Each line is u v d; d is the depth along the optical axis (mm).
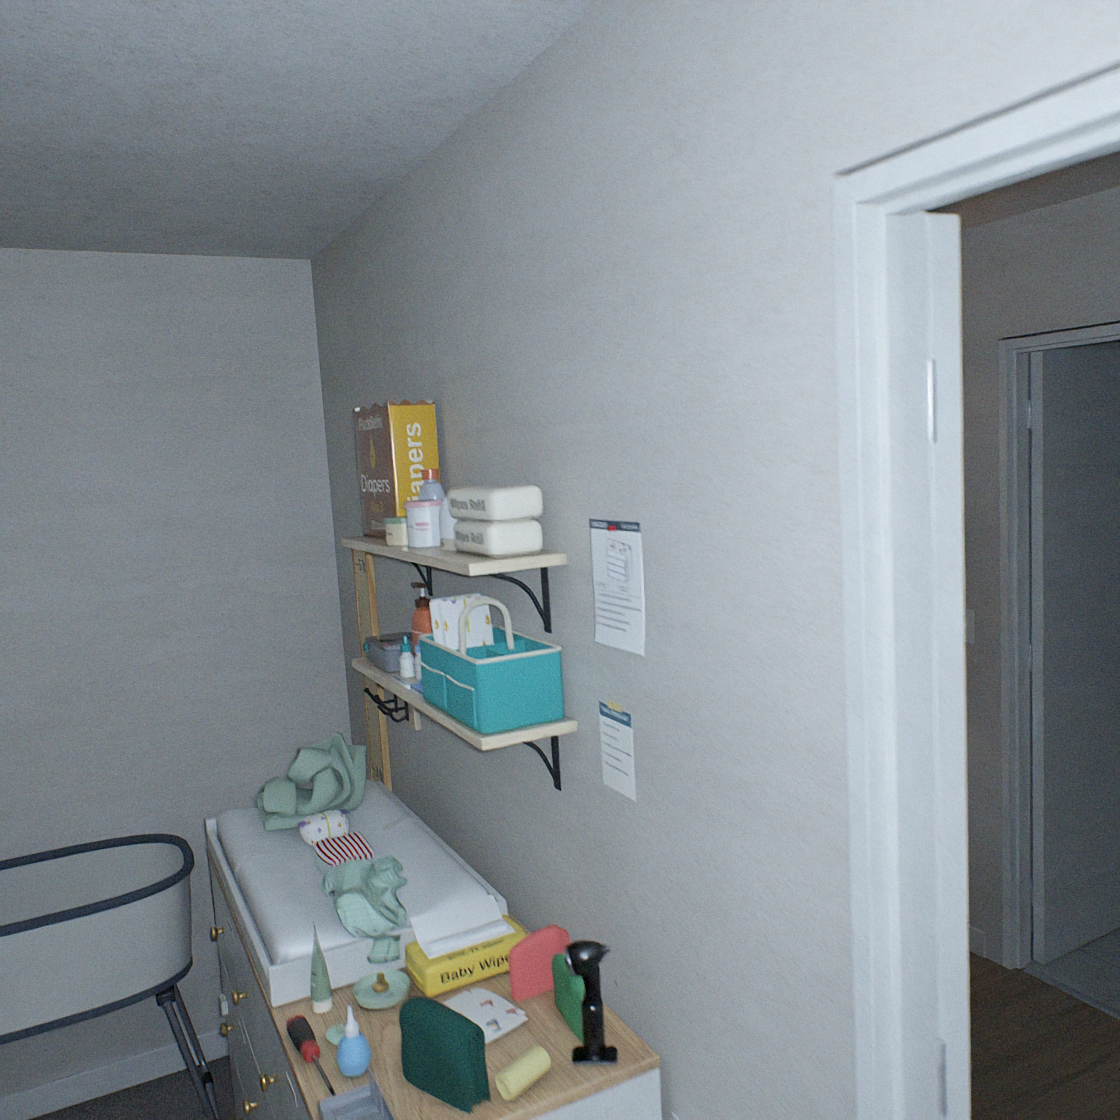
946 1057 1139
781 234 1079
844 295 1004
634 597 1444
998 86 822
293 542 2988
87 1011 2368
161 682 2841
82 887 2737
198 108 1673
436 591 2235
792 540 1116
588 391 1504
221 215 2381
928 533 1063
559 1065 1467
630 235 1353
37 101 1601
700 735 1326
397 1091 1428
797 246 1058
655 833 1461
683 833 1391
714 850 1324
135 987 2429
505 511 1584
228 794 2953
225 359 2858
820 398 1051
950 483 1069
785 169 1063
